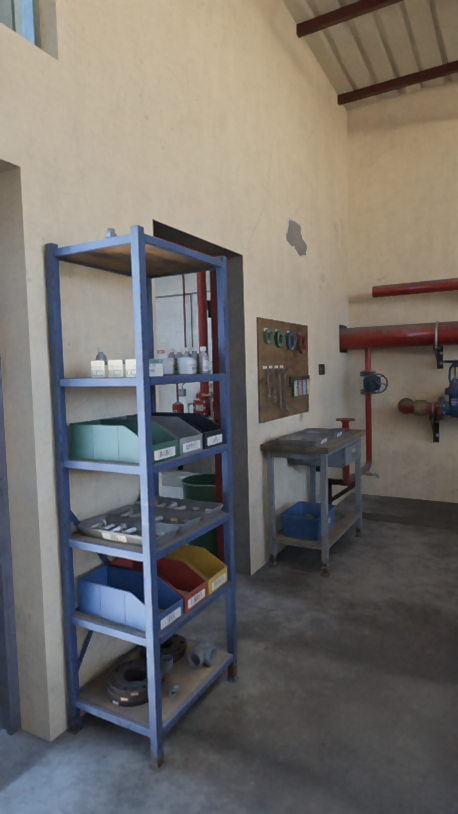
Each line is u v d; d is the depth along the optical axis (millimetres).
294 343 3913
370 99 5056
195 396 6408
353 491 5510
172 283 6456
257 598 3054
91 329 2079
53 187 1900
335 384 5005
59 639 1945
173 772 1751
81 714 2049
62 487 1891
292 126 3965
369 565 3510
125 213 2256
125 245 1739
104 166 2137
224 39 3018
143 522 1714
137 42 2318
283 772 1738
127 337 2276
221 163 3000
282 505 3856
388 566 3483
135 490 2334
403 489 5253
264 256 3535
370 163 5183
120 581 2057
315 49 4314
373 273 5245
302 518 3450
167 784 1701
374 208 5195
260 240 3476
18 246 1805
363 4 3760
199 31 2776
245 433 3336
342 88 4871
